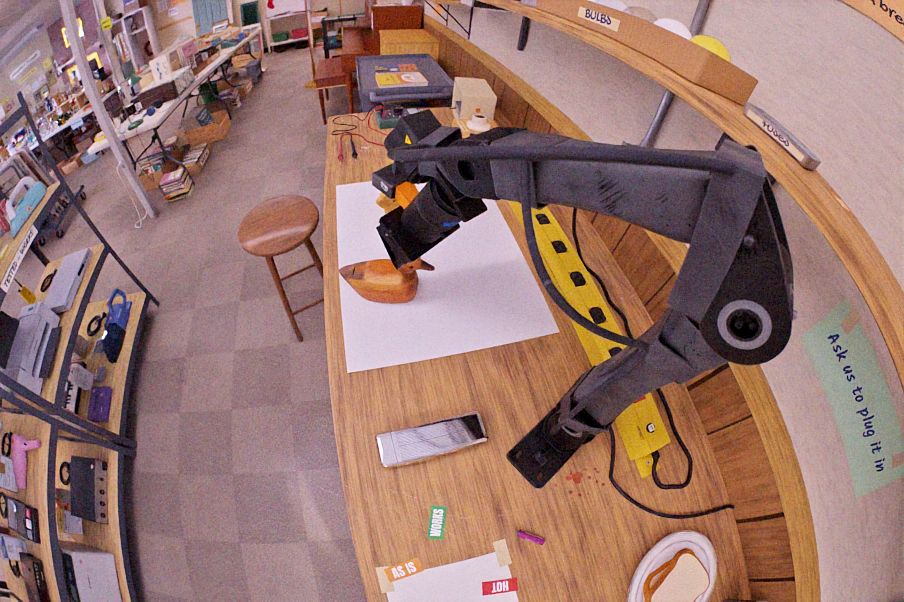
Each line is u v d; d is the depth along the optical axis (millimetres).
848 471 151
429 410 474
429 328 556
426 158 152
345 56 1999
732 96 245
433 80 1421
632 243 631
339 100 3138
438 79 1436
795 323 285
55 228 1638
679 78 235
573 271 606
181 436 1116
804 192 144
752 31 225
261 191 2128
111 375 1080
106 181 2272
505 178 253
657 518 369
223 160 2390
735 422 389
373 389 487
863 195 151
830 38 109
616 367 283
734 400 396
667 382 224
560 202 226
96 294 1480
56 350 706
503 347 546
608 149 116
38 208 607
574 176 203
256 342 1449
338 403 468
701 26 301
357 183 781
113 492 766
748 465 346
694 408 484
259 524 967
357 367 504
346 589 862
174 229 1868
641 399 450
